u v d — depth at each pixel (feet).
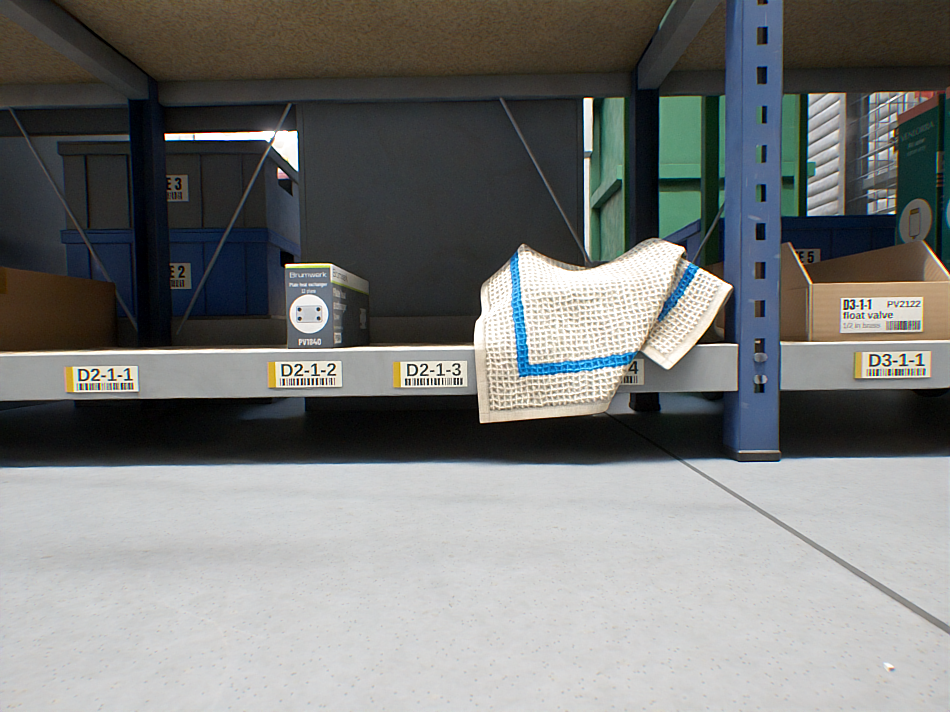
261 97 3.371
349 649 0.849
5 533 1.382
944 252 2.326
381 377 2.021
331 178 3.488
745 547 1.225
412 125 3.467
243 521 1.446
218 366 2.027
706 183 3.511
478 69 3.274
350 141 3.476
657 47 2.904
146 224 3.469
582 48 3.049
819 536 1.284
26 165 4.043
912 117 2.502
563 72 3.327
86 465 2.116
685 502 1.553
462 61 3.175
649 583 1.057
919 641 0.848
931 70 3.316
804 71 3.325
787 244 2.215
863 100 5.082
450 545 1.261
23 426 3.099
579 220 3.481
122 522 1.452
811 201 11.540
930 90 3.359
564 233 3.486
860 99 5.104
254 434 2.738
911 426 2.696
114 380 2.031
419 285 3.511
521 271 2.134
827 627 0.892
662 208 8.632
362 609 0.972
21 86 3.385
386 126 3.469
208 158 3.878
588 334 1.998
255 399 3.959
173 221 3.893
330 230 3.502
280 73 3.288
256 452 2.310
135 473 1.979
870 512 1.446
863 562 1.138
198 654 0.841
